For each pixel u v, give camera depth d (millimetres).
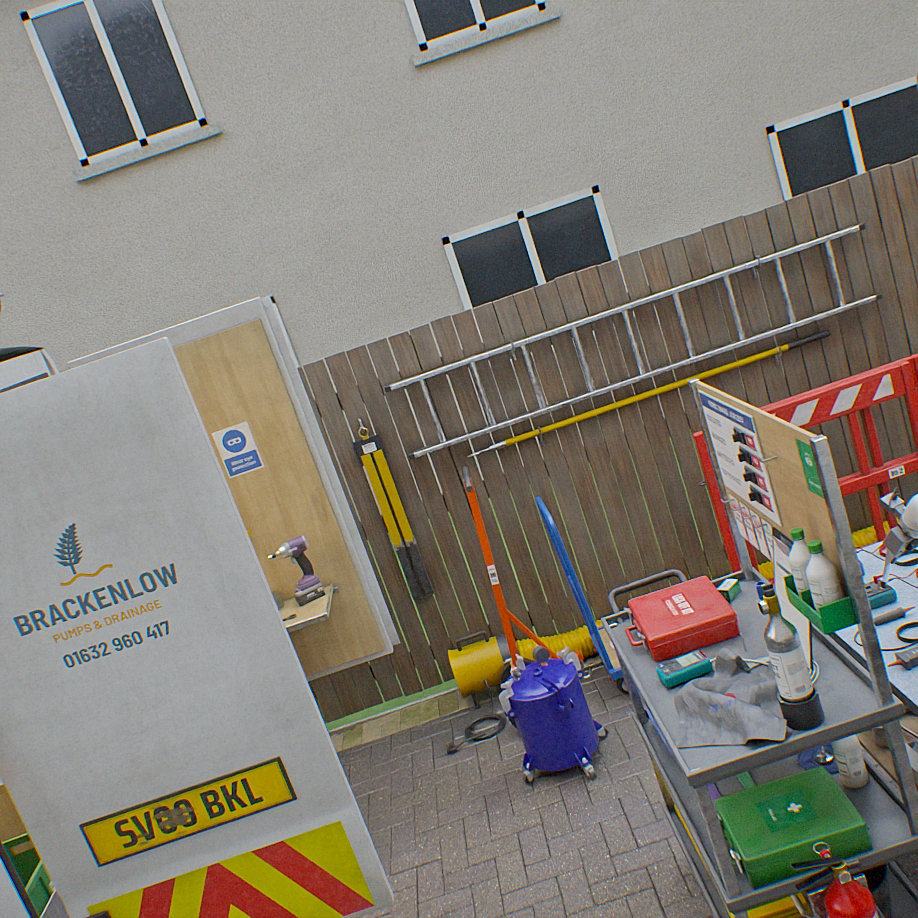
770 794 2425
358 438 4535
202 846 2467
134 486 2271
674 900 3008
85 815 2426
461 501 4634
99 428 2231
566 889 3209
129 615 2334
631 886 3125
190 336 3769
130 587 2320
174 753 2409
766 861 2239
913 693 2300
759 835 2300
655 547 4754
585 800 3633
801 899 2562
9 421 2213
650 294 4493
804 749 2159
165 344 2208
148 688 2376
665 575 3090
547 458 4620
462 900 3326
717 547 4775
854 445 4257
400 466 4578
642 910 3011
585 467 4644
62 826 2428
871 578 2891
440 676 4821
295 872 2500
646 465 4663
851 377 4230
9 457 2230
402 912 3365
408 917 3330
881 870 2420
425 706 4760
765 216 4459
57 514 2272
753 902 2223
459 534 4668
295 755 2433
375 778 4275
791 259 4507
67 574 2303
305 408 3906
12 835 3245
